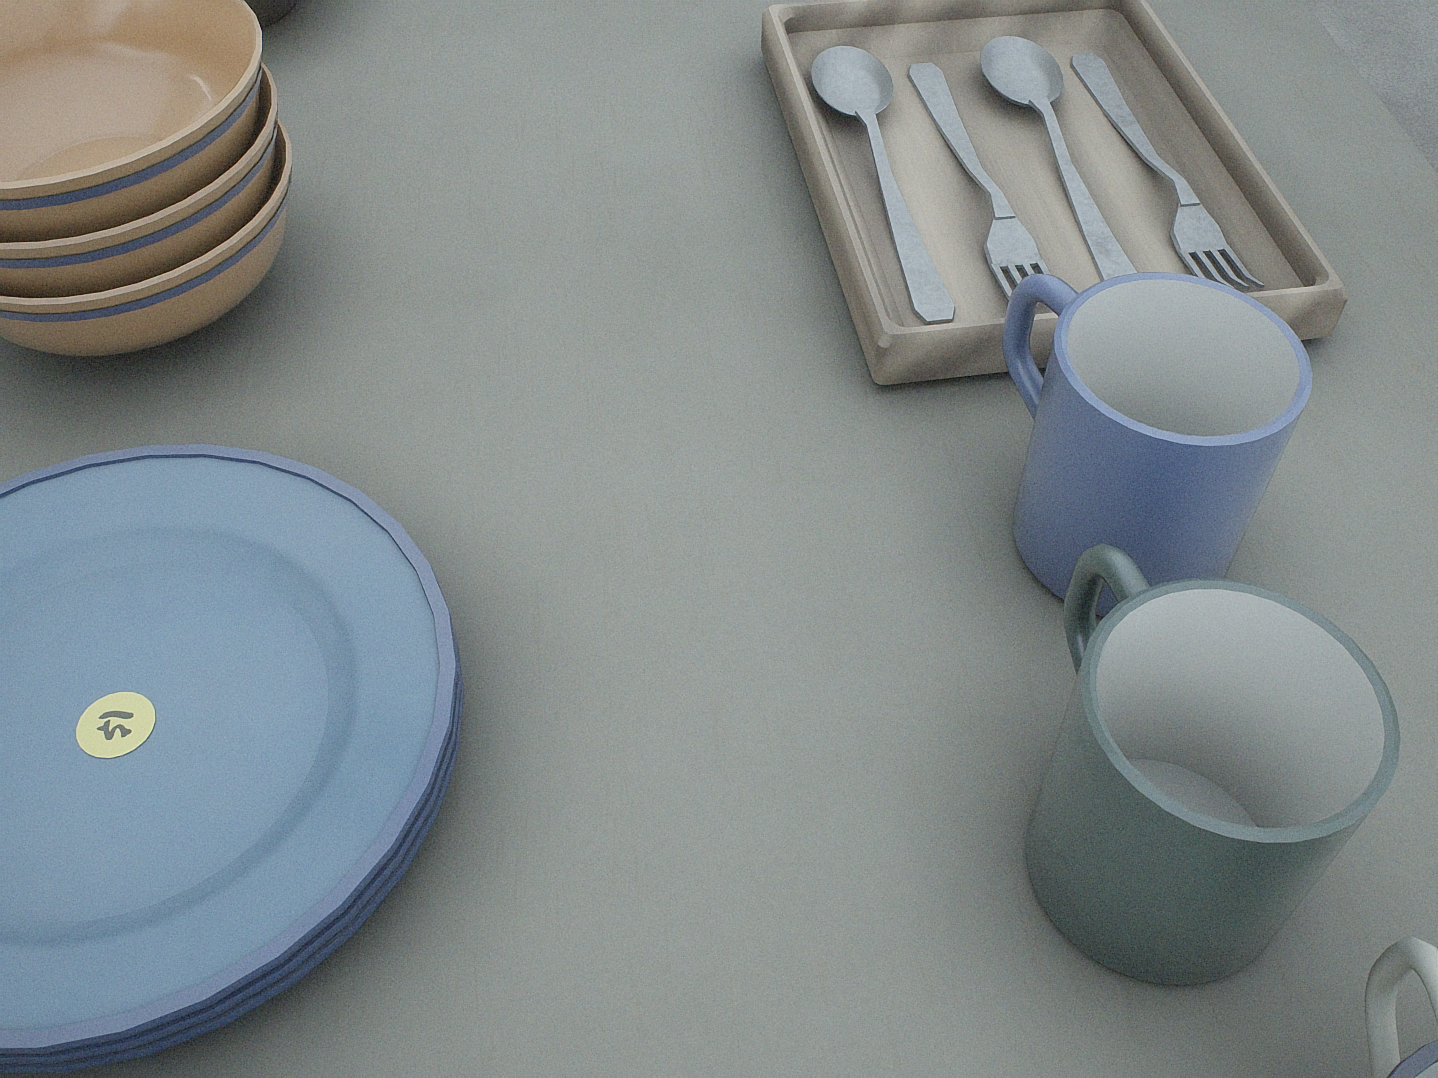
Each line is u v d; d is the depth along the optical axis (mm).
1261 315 460
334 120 693
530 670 480
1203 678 415
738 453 546
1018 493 508
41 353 583
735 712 470
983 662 483
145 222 501
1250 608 387
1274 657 395
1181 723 434
